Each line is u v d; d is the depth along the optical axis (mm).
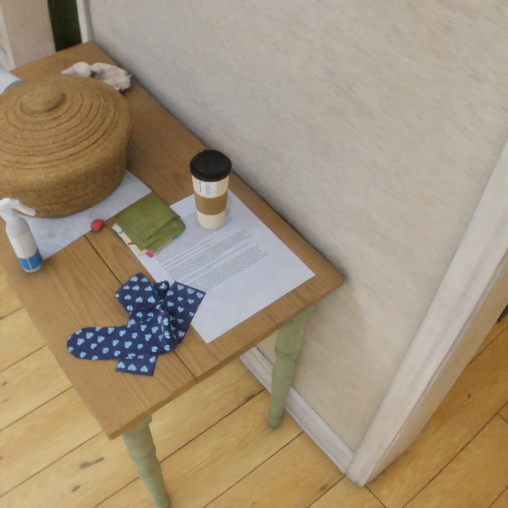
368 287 1187
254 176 1333
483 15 690
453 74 774
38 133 1110
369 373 1352
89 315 1079
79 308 1085
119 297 1089
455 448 1802
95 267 1150
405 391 1225
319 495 1667
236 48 1144
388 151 952
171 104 1491
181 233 1229
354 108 965
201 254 1200
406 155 923
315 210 1204
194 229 1240
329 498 1664
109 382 998
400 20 797
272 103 1140
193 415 1786
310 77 1013
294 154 1167
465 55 742
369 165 1006
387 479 1718
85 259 1160
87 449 1671
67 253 1164
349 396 1490
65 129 1129
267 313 1129
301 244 1246
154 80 1504
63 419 1720
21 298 1083
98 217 1233
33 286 1104
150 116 1464
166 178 1328
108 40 1621
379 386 1344
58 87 1197
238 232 1248
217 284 1157
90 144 1141
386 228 1052
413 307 1100
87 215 1233
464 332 1015
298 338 1355
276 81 1095
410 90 850
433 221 947
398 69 847
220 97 1283
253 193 1326
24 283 1105
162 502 1511
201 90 1334
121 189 1292
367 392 1404
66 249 1170
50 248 1167
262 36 1060
